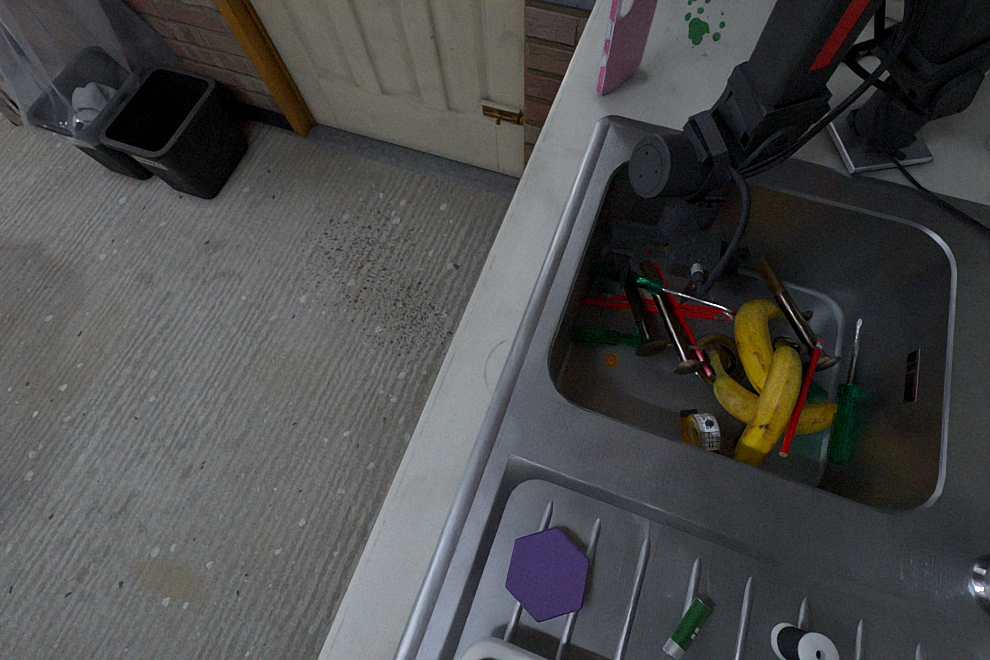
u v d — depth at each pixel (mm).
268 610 1228
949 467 435
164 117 1615
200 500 1330
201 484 1345
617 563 425
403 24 1243
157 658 1201
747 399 567
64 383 1467
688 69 615
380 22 1254
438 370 1431
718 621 406
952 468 434
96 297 1567
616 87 610
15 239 1660
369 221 1624
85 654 1211
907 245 544
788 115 414
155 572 1271
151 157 1417
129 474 1363
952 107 465
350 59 1411
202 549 1286
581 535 434
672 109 594
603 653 402
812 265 631
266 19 1381
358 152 1724
